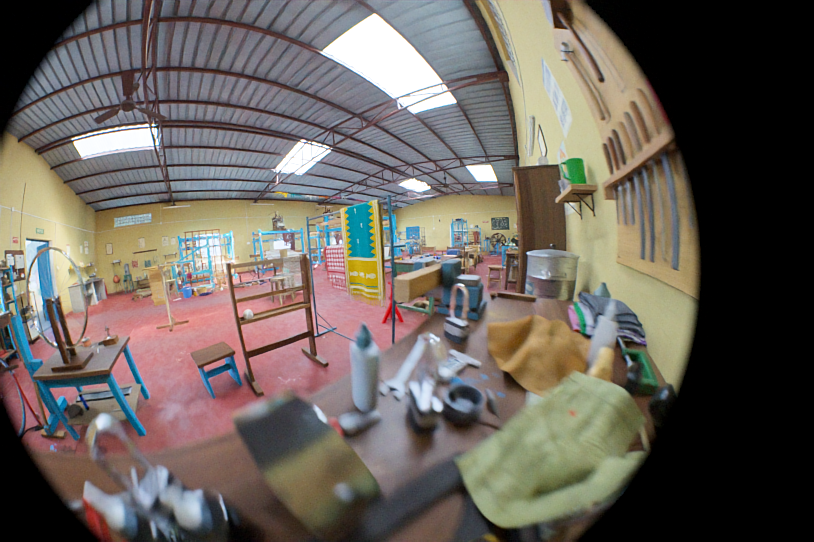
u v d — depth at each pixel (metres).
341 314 2.908
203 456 0.129
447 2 0.550
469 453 0.117
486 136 3.452
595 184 0.308
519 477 0.058
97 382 0.444
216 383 1.313
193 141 3.593
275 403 0.108
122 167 2.967
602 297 0.215
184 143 3.495
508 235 9.537
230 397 1.173
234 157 4.934
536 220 0.996
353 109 3.332
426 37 1.208
